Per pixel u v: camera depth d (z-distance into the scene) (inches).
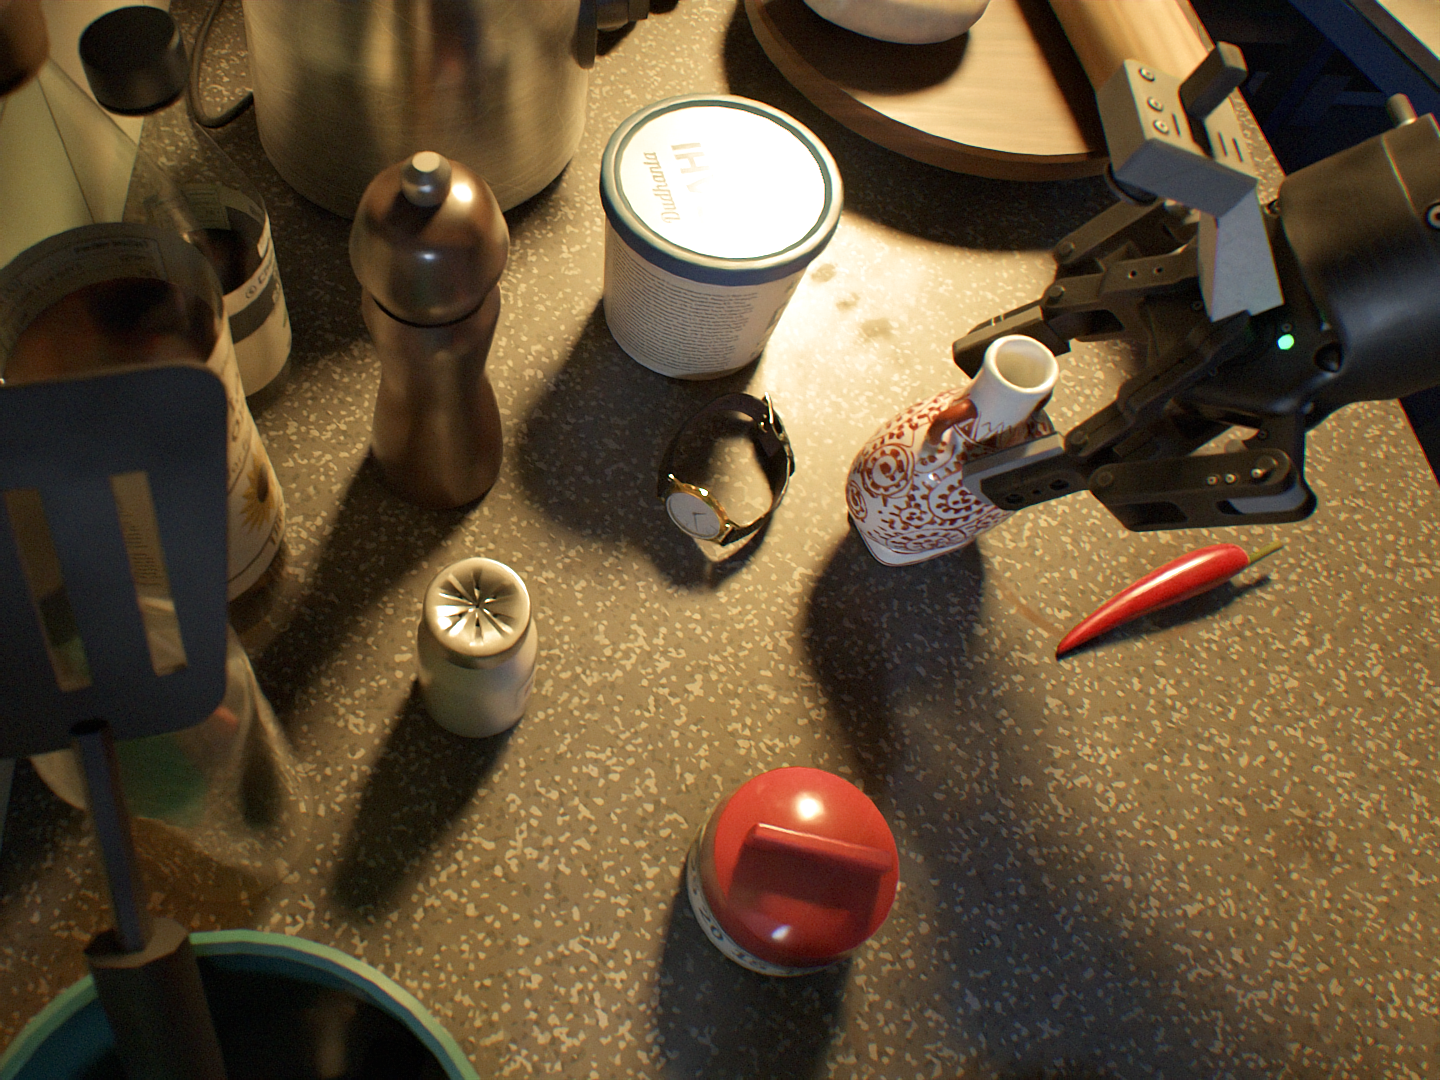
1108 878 15.50
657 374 20.32
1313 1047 14.10
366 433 19.69
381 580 18.20
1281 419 12.57
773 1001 14.76
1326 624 17.52
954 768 16.44
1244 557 17.55
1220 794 16.09
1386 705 16.73
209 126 23.41
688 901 15.50
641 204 17.81
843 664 17.36
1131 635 17.52
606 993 14.86
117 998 9.03
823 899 13.52
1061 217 22.33
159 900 15.53
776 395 20.06
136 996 9.02
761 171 18.19
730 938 14.30
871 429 19.66
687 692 17.16
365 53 18.54
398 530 18.68
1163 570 17.56
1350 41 28.11
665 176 18.13
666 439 19.59
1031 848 15.77
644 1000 14.80
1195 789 16.15
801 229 17.52
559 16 19.27
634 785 16.40
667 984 14.91
